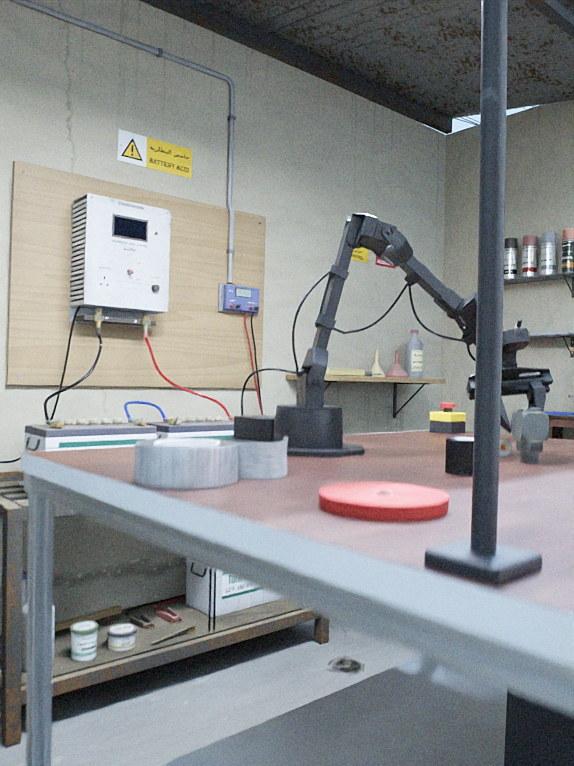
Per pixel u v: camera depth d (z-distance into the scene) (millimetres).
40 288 2041
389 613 479
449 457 930
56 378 2080
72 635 1804
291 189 2738
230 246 2493
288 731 1319
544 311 3002
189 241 2396
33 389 2050
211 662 2150
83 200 2034
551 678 391
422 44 2528
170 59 2332
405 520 603
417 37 2462
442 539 537
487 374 446
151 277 2163
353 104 2974
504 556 442
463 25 2307
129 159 2247
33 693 1033
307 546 533
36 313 2034
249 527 592
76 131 2124
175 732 1711
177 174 2373
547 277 2907
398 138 3185
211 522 638
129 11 2237
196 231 2415
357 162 2998
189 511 669
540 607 380
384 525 585
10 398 2004
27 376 2020
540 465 1052
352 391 3001
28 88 2018
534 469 1000
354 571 493
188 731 1718
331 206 2893
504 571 417
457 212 3380
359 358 3028
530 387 1162
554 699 382
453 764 1212
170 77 2349
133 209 2115
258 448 840
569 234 2825
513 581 425
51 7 2058
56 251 2072
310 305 2821
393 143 3161
